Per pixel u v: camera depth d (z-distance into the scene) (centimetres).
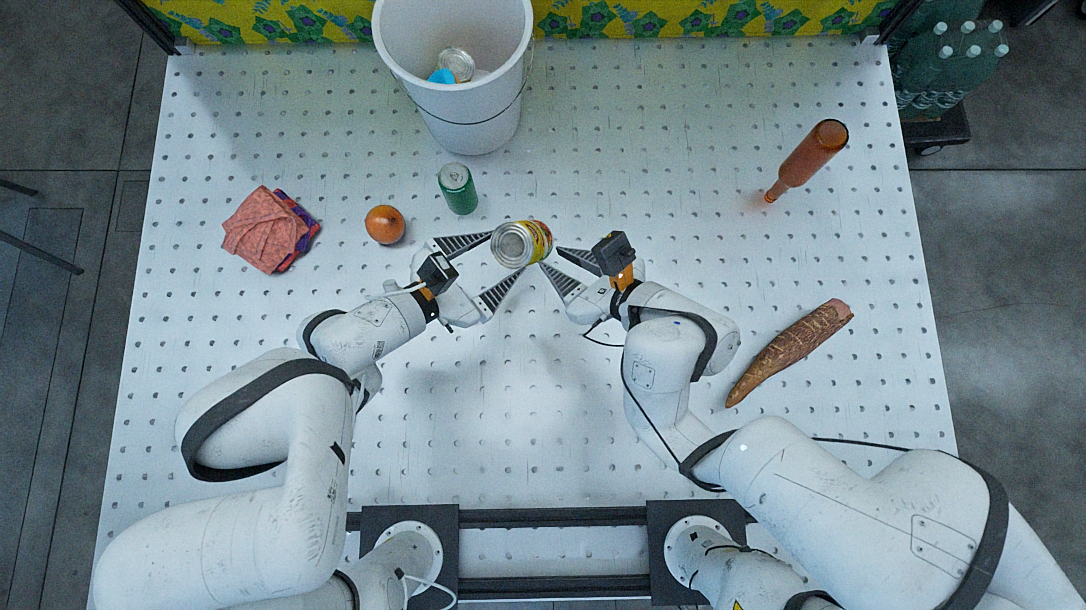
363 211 107.6
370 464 97.2
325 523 39.6
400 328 67.1
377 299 67.5
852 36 116.2
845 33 116.0
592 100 112.9
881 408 99.4
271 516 37.6
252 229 100.7
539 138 111.0
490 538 94.6
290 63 114.7
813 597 55.6
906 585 33.1
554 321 102.9
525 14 87.1
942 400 99.8
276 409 42.9
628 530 94.9
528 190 108.6
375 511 92.1
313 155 110.2
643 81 113.9
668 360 51.4
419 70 105.4
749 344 101.9
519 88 98.2
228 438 43.0
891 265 105.3
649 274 104.9
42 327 192.1
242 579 36.7
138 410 99.2
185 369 102.0
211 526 37.7
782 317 103.1
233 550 36.7
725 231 106.7
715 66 114.6
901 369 101.0
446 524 91.6
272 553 36.6
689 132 111.3
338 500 42.3
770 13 110.0
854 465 97.3
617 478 96.8
